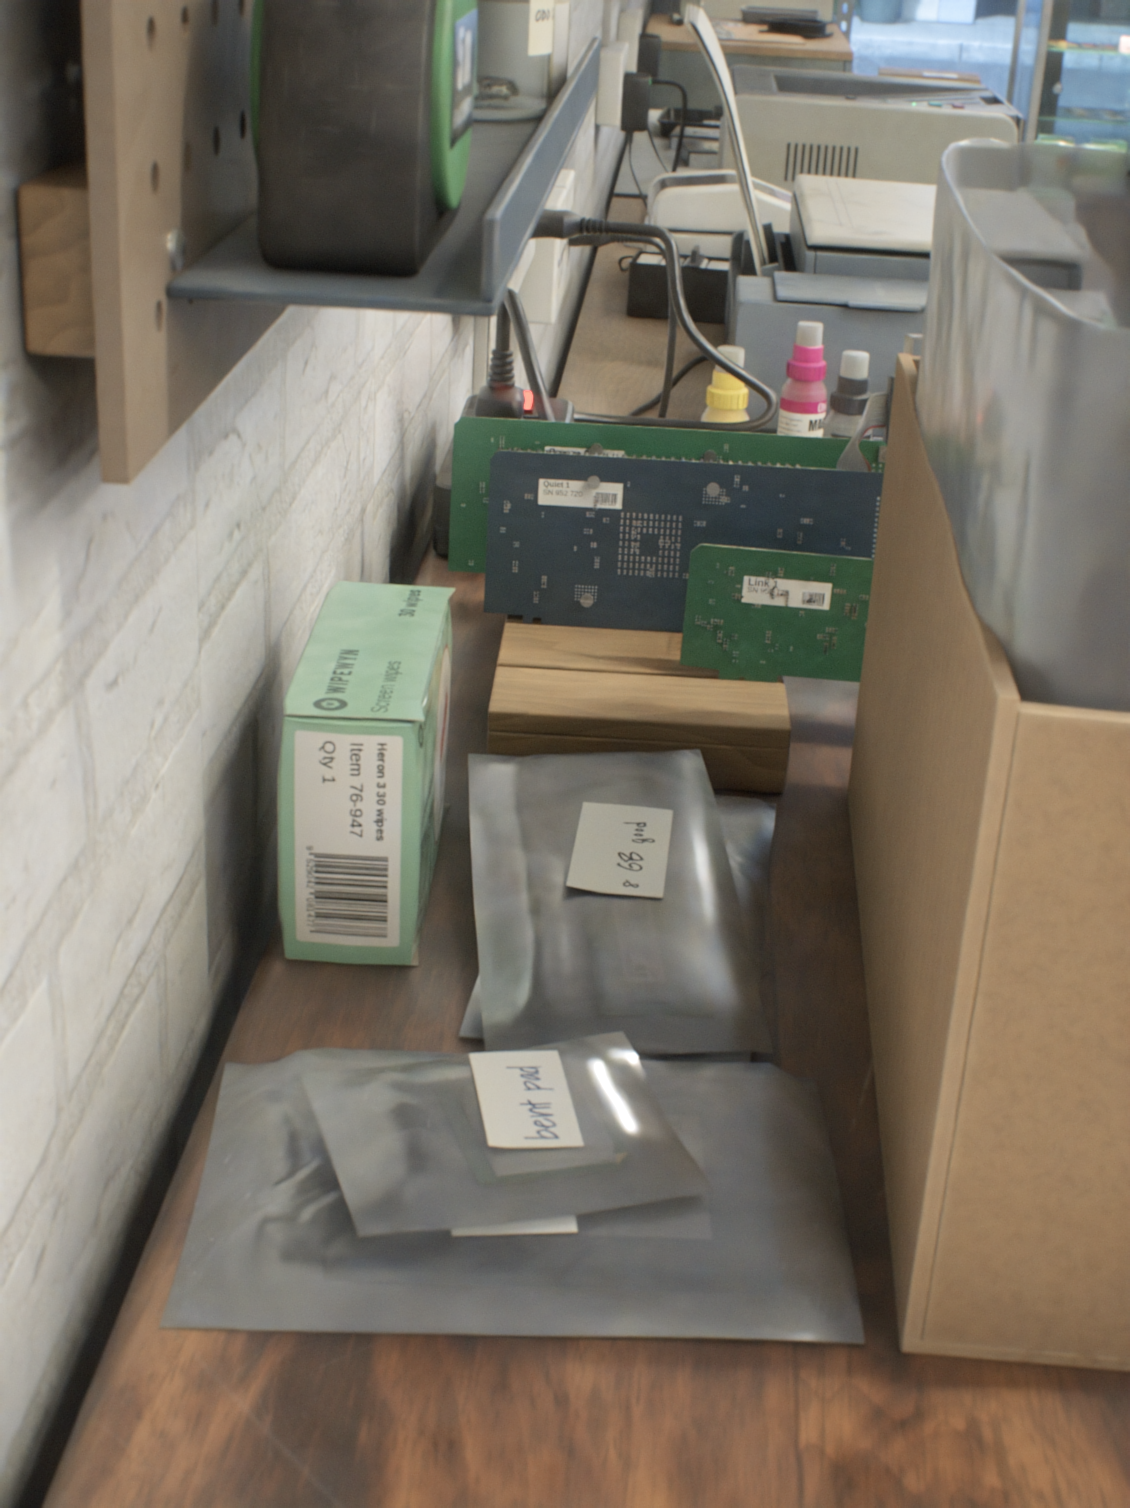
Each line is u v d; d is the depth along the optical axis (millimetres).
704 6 4587
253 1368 418
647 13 4537
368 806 546
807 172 2446
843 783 692
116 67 336
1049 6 5650
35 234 357
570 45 1882
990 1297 424
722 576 701
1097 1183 410
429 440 1003
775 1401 417
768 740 674
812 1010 557
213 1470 391
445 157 392
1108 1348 427
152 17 356
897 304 1675
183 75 381
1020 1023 396
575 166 2108
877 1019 531
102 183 343
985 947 390
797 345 1623
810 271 1776
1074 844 380
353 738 538
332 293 379
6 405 361
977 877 384
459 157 413
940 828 435
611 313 2180
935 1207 416
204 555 528
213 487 533
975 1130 407
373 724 536
